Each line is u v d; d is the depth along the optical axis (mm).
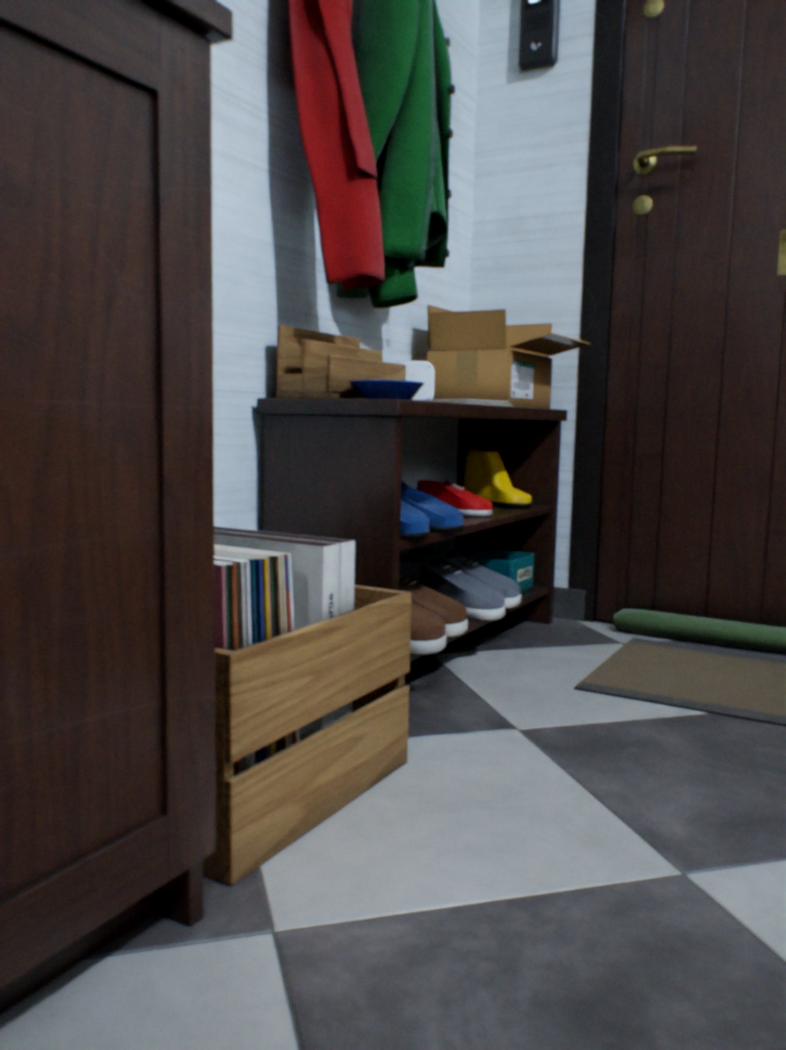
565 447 2027
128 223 644
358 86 1376
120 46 618
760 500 1828
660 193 1867
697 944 780
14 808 597
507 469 2015
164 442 687
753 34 1748
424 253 1493
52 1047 637
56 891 628
